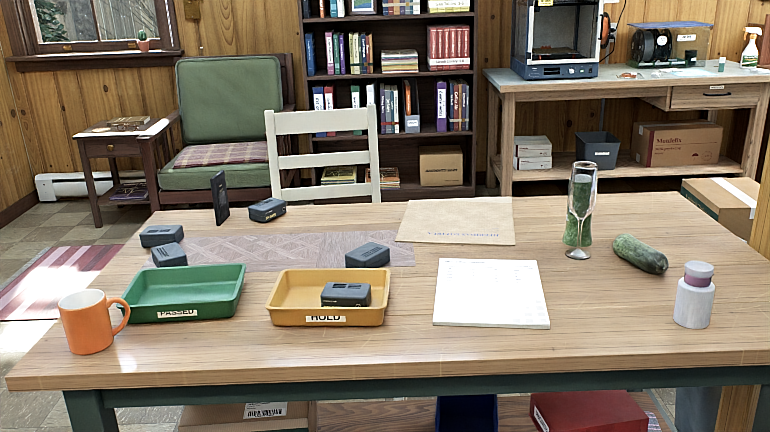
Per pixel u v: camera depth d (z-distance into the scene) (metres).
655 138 3.671
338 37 3.644
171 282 1.374
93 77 3.968
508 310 1.219
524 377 1.180
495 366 1.090
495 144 4.054
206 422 1.474
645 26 3.615
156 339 1.185
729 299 1.242
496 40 3.906
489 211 1.722
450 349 1.117
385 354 1.110
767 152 1.426
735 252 1.436
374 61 3.908
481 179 4.212
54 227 3.794
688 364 1.091
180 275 1.371
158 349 1.153
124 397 1.189
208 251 1.549
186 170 3.333
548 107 4.057
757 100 3.457
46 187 4.154
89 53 3.882
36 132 4.095
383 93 3.732
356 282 1.333
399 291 1.324
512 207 1.753
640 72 3.610
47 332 1.223
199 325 1.226
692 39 3.607
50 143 4.118
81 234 3.673
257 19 3.851
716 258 1.411
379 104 4.004
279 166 2.208
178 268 1.366
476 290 1.298
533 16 3.340
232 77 3.677
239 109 3.711
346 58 3.900
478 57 3.942
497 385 1.186
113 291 1.373
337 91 3.972
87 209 4.069
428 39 3.690
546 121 4.090
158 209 3.402
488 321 1.184
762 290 1.270
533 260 1.418
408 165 4.149
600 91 3.452
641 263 1.349
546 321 1.170
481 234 1.577
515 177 3.653
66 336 1.140
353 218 1.721
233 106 3.712
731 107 3.489
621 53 3.939
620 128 4.110
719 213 2.420
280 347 1.144
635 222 1.621
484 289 1.301
